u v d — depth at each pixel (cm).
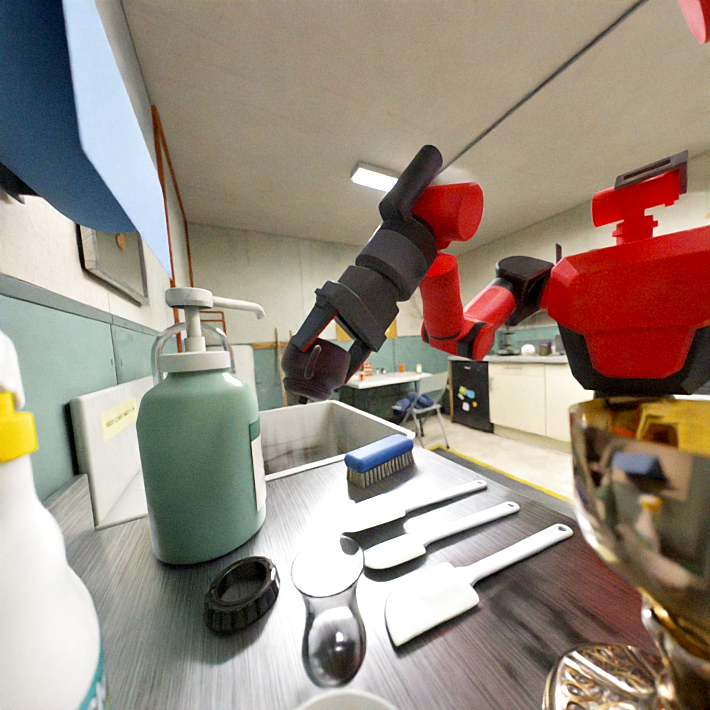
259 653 21.9
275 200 222.5
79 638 12.7
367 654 21.3
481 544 32.0
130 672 21.1
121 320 63.4
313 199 224.6
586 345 55.1
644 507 10.8
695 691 12.4
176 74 118.6
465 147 174.8
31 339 32.8
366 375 329.5
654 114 157.4
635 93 142.6
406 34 108.7
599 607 23.8
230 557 32.4
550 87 136.0
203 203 220.3
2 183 29.3
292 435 114.9
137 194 23.4
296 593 27.1
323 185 206.1
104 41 18.7
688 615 10.1
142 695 19.6
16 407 14.8
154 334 93.8
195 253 252.2
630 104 149.4
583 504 13.8
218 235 260.8
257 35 105.9
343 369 31.4
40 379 33.7
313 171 189.1
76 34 14.1
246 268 273.7
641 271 46.0
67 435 38.2
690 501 9.6
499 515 36.1
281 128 150.8
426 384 253.4
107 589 29.0
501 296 60.0
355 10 99.9
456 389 346.6
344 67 120.0
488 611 24.1
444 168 192.2
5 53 14.6
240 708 18.6
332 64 118.4
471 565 28.1
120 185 18.9
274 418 111.6
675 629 12.9
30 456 30.8
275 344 287.0
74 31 13.9
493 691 18.6
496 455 252.6
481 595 25.6
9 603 11.1
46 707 10.7
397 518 35.0
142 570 31.3
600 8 104.0
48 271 37.8
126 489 51.1
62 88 17.4
